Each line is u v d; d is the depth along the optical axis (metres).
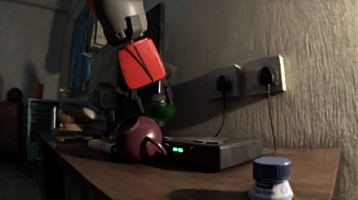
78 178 0.255
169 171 0.280
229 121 0.610
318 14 0.410
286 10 0.478
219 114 0.641
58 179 0.751
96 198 0.197
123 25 0.384
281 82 0.461
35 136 1.796
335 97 0.381
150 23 0.674
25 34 2.751
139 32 0.409
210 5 0.694
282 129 0.480
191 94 0.742
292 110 0.464
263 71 0.477
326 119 0.395
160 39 0.629
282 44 0.490
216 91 0.614
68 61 2.619
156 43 0.635
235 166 0.298
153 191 0.193
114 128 1.228
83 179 0.235
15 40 2.630
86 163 0.314
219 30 0.659
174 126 0.802
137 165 0.319
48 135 0.867
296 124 0.453
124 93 0.472
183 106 0.770
